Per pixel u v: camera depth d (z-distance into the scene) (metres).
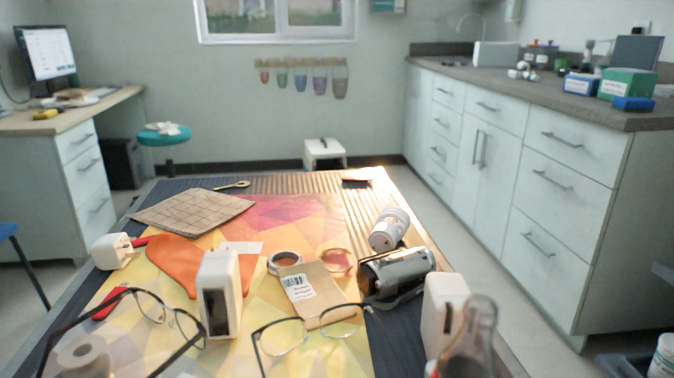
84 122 2.094
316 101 3.213
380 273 0.530
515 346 1.555
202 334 0.431
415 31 3.091
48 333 0.494
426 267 0.559
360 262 0.552
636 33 1.725
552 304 1.549
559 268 1.498
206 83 3.059
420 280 0.566
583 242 1.368
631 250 1.337
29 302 1.823
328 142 3.139
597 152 1.285
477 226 2.133
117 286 0.578
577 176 1.380
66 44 2.654
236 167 3.349
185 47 2.942
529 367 1.461
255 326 0.500
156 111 3.096
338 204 0.829
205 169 3.324
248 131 3.243
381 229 0.627
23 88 2.440
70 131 1.952
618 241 1.315
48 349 0.430
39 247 2.015
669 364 1.143
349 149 3.407
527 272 1.702
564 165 1.447
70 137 1.949
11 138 1.795
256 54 3.020
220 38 3.035
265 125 3.240
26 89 2.468
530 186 1.650
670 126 1.168
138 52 2.918
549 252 1.551
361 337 0.481
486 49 2.357
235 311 0.465
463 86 2.210
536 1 2.430
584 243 1.364
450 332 0.406
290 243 0.685
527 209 1.679
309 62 3.071
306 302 0.534
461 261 2.103
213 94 3.097
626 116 1.162
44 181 1.888
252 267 0.615
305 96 3.187
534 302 1.770
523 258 1.726
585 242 1.359
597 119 1.247
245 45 2.988
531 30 2.493
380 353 0.460
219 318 0.465
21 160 1.838
